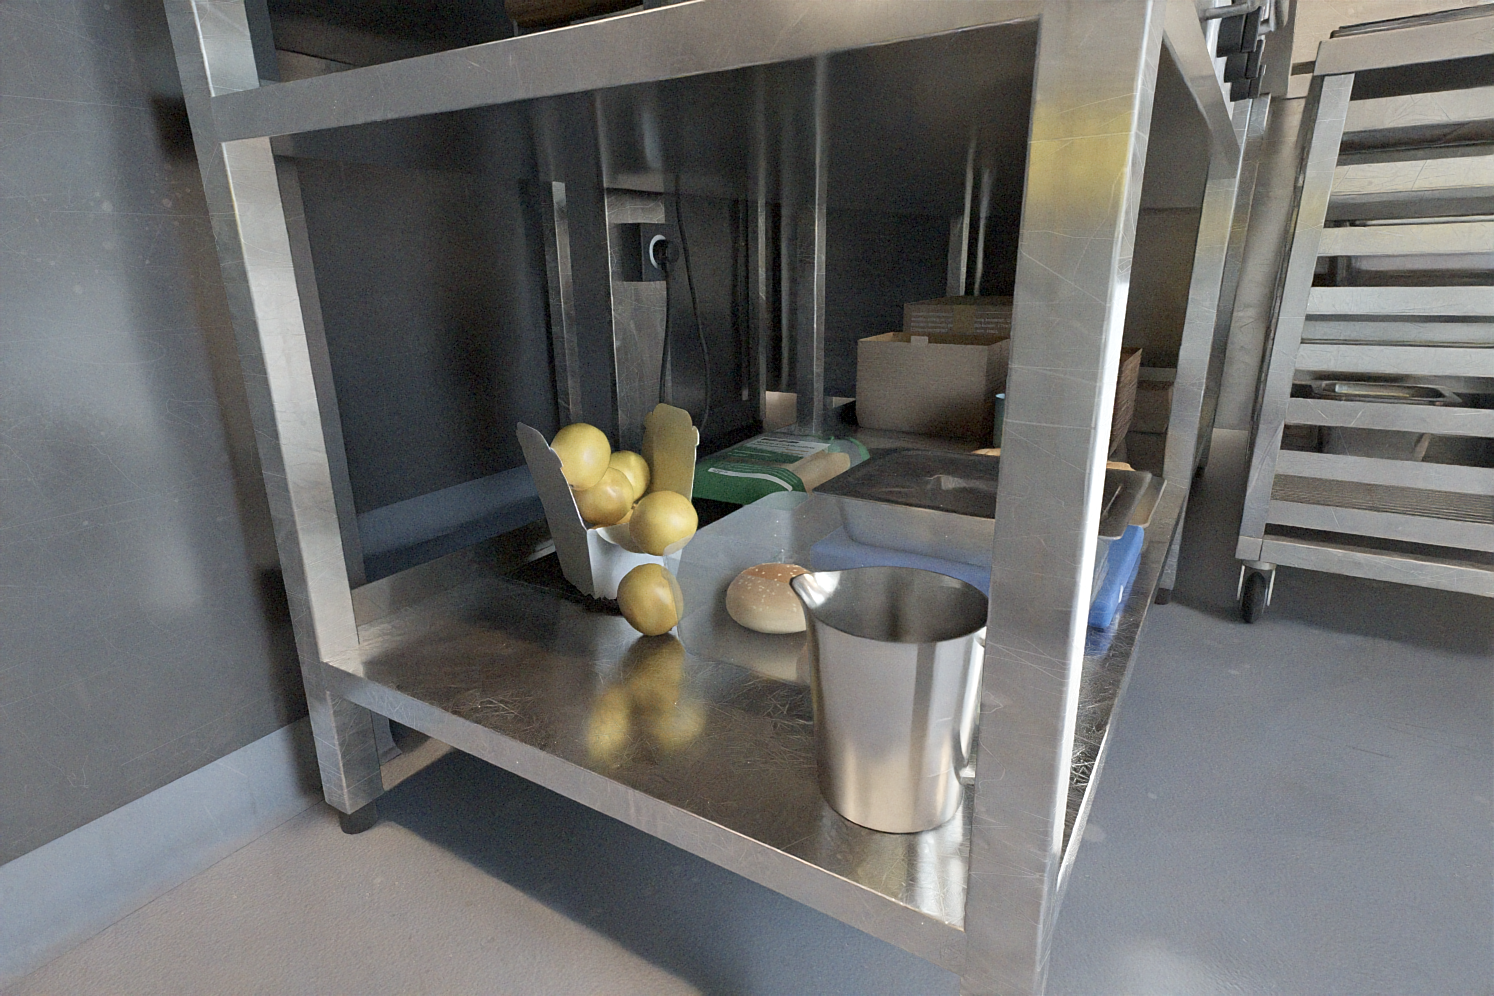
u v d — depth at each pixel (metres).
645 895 0.729
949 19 0.329
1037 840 0.402
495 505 1.816
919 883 0.473
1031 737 0.390
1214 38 0.684
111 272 0.663
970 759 0.586
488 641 0.777
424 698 0.679
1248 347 1.965
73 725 0.687
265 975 0.660
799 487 1.097
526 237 1.788
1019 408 0.353
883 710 0.480
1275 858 0.767
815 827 0.519
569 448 0.796
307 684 0.771
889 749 0.489
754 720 0.638
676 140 0.620
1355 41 0.988
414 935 0.693
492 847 0.792
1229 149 0.852
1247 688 1.057
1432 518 1.141
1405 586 1.363
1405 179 1.021
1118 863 0.761
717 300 2.457
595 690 0.686
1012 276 2.205
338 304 1.446
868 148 0.688
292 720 0.848
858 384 1.673
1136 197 0.332
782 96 0.454
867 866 0.486
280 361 0.677
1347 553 1.126
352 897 0.736
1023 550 0.368
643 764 0.586
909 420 1.635
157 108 0.675
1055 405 0.345
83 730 0.693
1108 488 0.917
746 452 1.209
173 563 0.731
